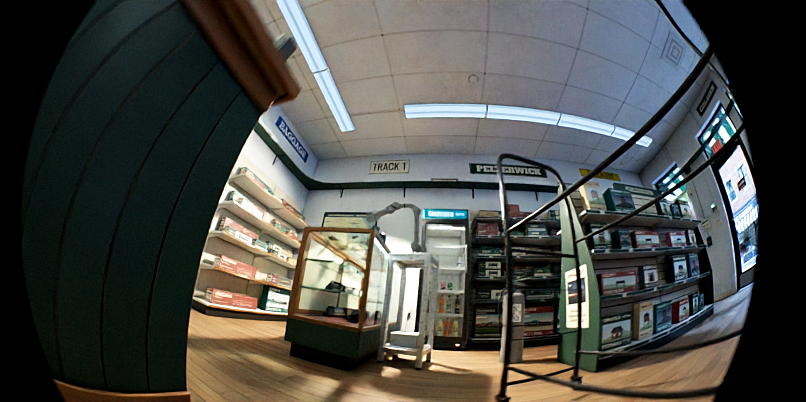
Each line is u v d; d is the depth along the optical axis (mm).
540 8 1226
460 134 3418
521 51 1836
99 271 113
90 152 88
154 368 168
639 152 2386
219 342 1028
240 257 2543
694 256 684
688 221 798
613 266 1174
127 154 155
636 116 1807
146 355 165
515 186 3272
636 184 2806
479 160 3734
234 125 365
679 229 980
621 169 3009
